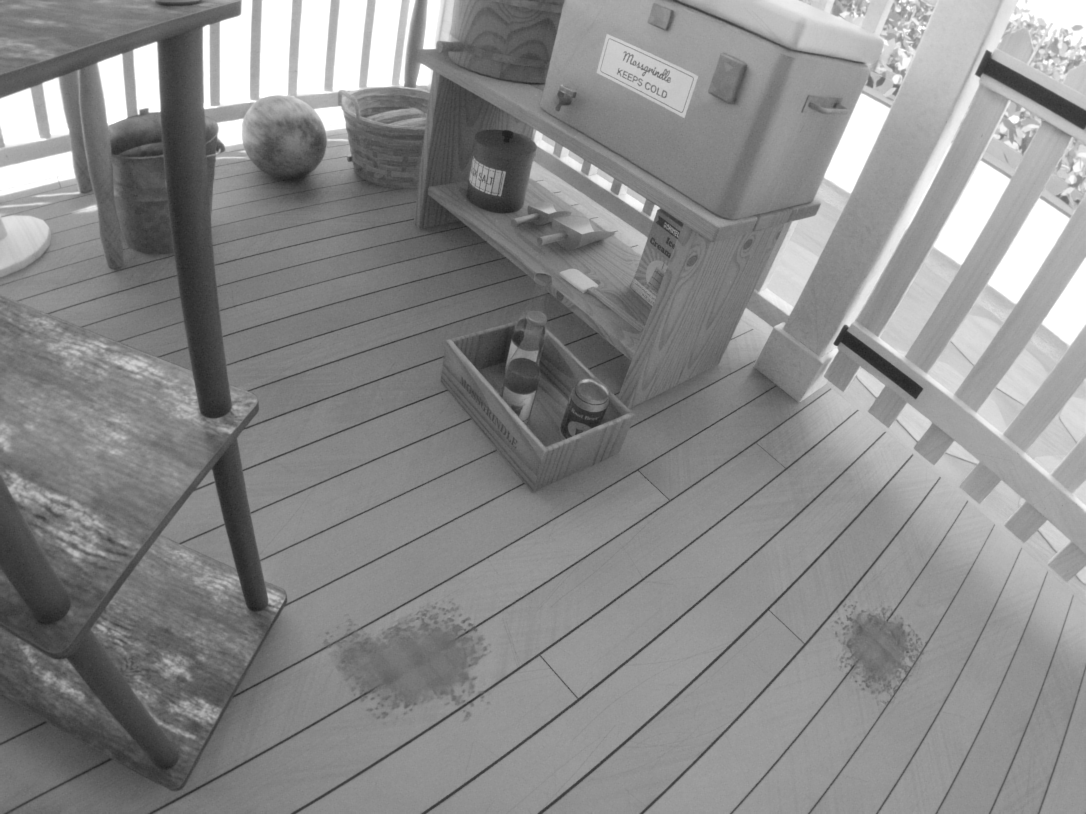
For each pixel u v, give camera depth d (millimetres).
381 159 1686
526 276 1571
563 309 1503
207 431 540
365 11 1758
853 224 1226
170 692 676
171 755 603
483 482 1083
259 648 756
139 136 1315
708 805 766
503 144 1451
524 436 1058
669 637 945
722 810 764
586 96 1095
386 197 1715
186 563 802
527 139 1506
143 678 677
